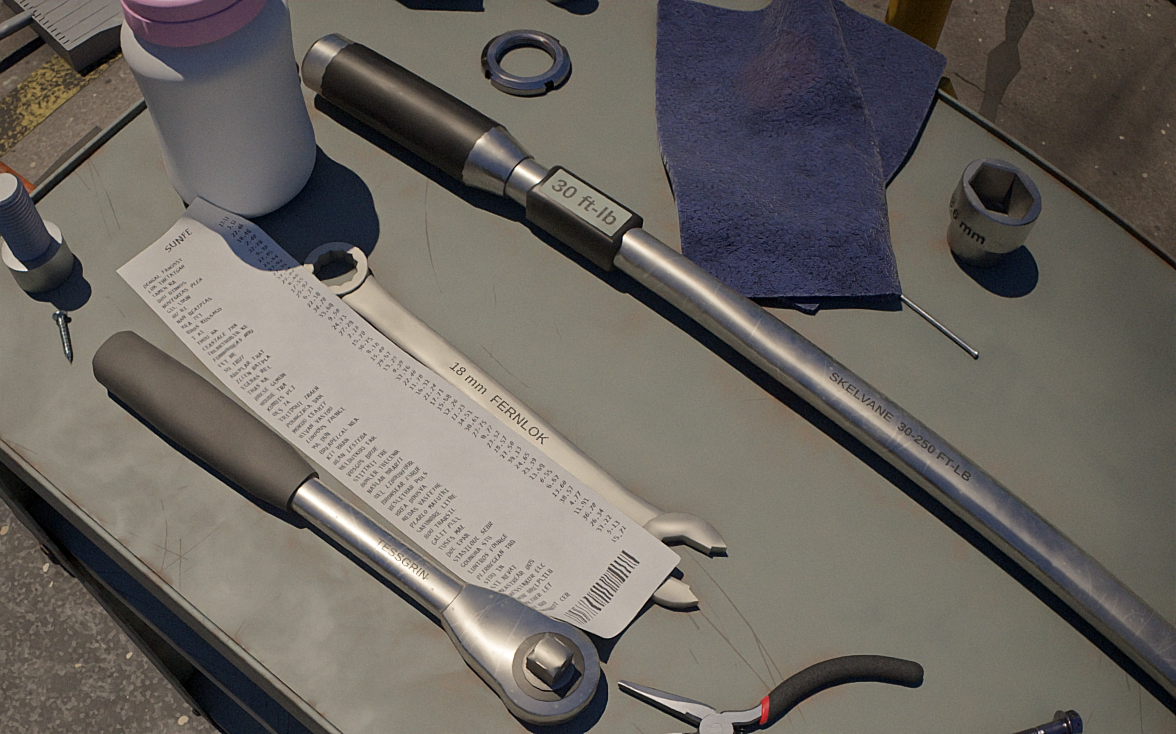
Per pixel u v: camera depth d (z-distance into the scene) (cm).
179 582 51.9
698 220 53.3
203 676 117.2
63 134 160.5
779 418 52.1
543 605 49.9
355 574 51.4
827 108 54.4
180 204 57.9
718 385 52.8
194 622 52.2
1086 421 51.0
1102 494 49.9
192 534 52.5
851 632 49.0
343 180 57.6
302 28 61.0
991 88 152.7
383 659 50.2
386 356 54.2
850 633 49.0
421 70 59.4
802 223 52.5
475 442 52.5
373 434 53.2
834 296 53.8
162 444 53.9
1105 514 49.7
